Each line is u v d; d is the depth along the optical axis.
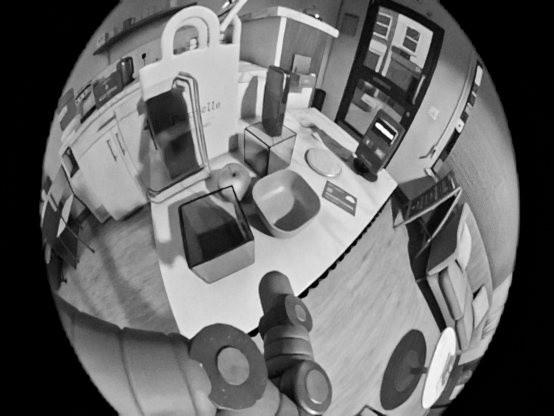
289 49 0.340
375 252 1.139
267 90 0.348
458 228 0.637
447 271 0.643
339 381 0.584
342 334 0.773
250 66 0.395
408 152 1.286
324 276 0.277
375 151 0.312
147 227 0.921
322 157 0.375
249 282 0.205
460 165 0.715
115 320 0.447
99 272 0.552
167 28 0.082
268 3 0.718
